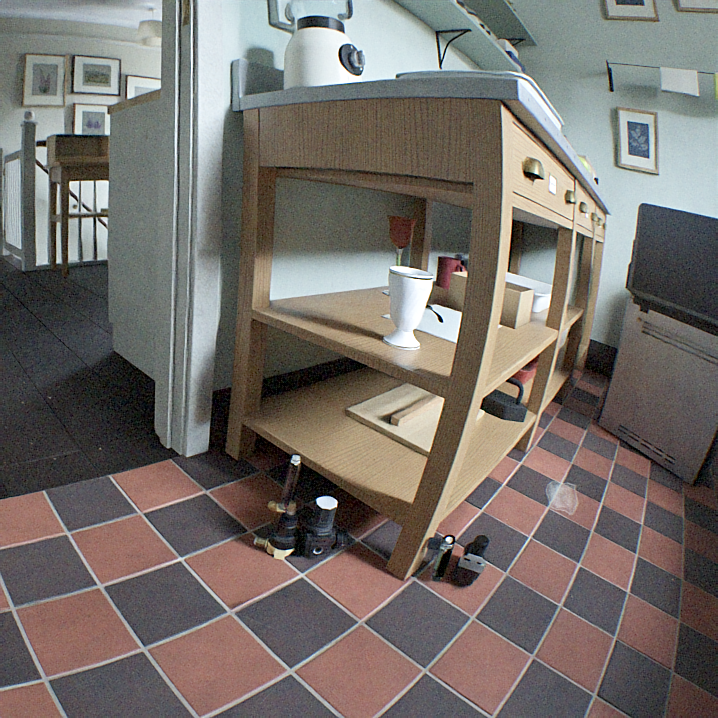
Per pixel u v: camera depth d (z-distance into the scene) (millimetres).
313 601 630
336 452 864
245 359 997
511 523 708
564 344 1497
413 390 1095
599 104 1177
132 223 1514
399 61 1136
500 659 406
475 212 494
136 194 1464
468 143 479
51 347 1794
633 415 841
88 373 1560
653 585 370
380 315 936
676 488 579
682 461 604
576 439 962
